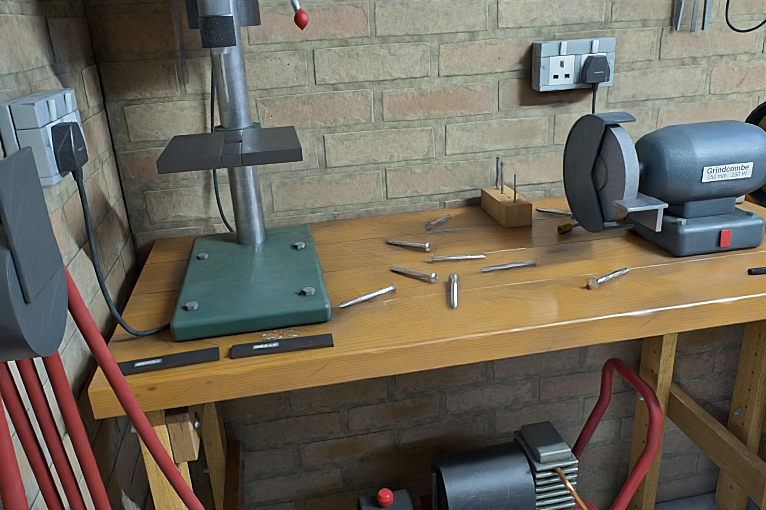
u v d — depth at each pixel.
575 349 1.420
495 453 1.147
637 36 1.191
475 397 1.415
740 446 1.203
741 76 1.262
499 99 1.183
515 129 1.211
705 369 1.514
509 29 1.143
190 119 1.091
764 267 0.870
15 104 0.624
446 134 1.188
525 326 0.766
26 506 0.355
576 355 1.426
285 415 1.338
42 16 0.806
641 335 0.799
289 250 0.977
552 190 1.271
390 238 1.086
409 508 1.138
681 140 0.910
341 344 0.748
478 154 1.216
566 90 1.202
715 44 1.227
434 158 1.202
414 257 0.997
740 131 0.924
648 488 1.476
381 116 1.154
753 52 1.249
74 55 0.918
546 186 1.267
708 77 1.251
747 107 1.289
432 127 1.179
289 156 0.750
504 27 1.139
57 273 0.413
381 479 1.446
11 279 0.343
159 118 1.081
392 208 1.219
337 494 1.436
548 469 1.122
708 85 1.257
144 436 0.523
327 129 1.144
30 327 0.360
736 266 0.900
